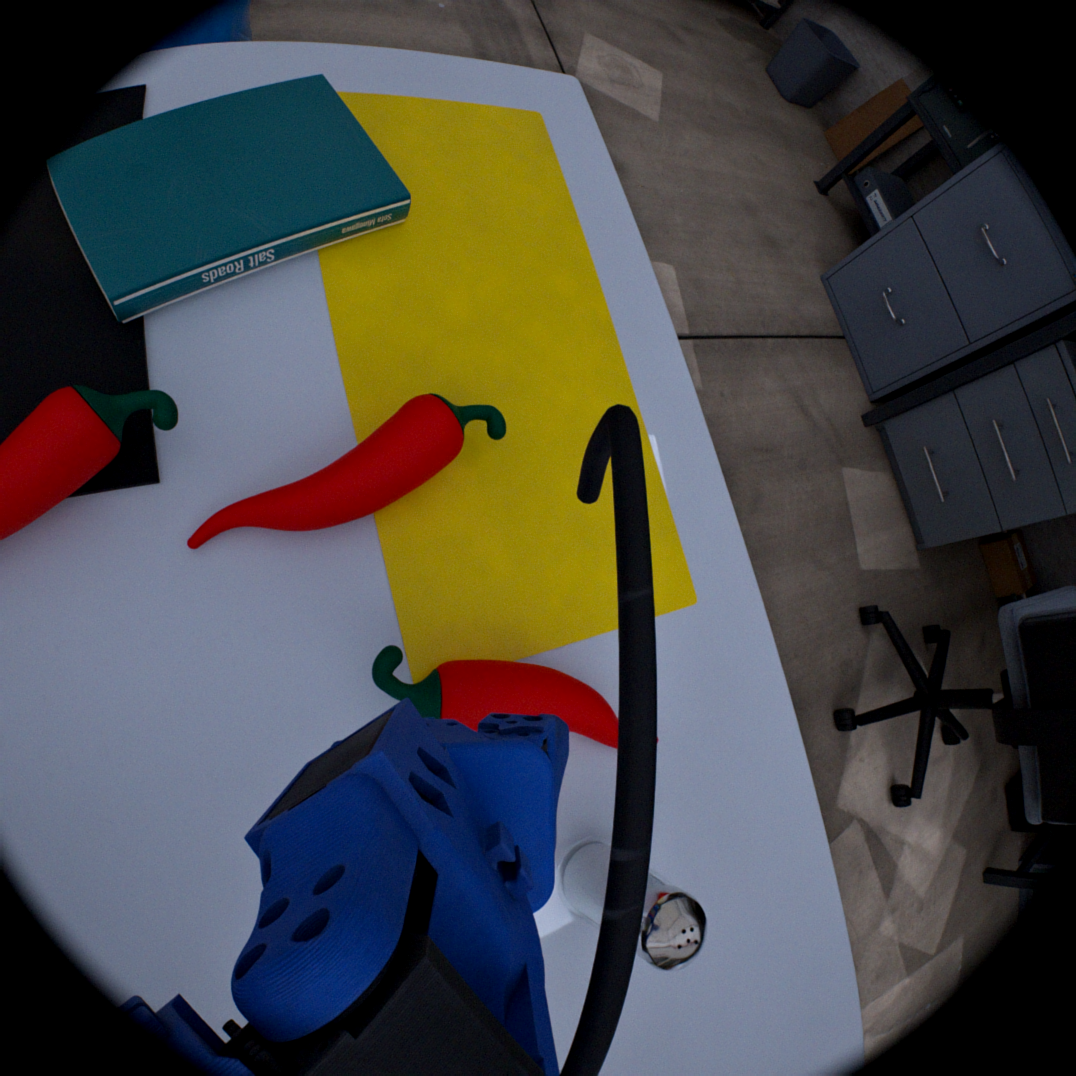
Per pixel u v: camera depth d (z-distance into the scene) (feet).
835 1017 1.056
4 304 0.754
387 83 1.157
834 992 1.068
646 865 0.167
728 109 5.912
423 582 0.937
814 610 4.533
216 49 1.012
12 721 0.667
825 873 1.124
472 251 1.129
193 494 0.832
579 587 1.046
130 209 0.798
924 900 4.373
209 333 0.893
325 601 0.873
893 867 4.297
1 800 0.634
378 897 0.219
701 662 1.117
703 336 4.799
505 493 1.032
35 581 0.719
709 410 4.576
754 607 1.203
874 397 5.457
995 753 5.186
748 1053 0.961
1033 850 4.672
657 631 1.094
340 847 0.252
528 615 0.995
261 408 0.901
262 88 0.941
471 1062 0.198
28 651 0.696
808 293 5.548
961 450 4.644
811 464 4.923
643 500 0.205
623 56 5.412
